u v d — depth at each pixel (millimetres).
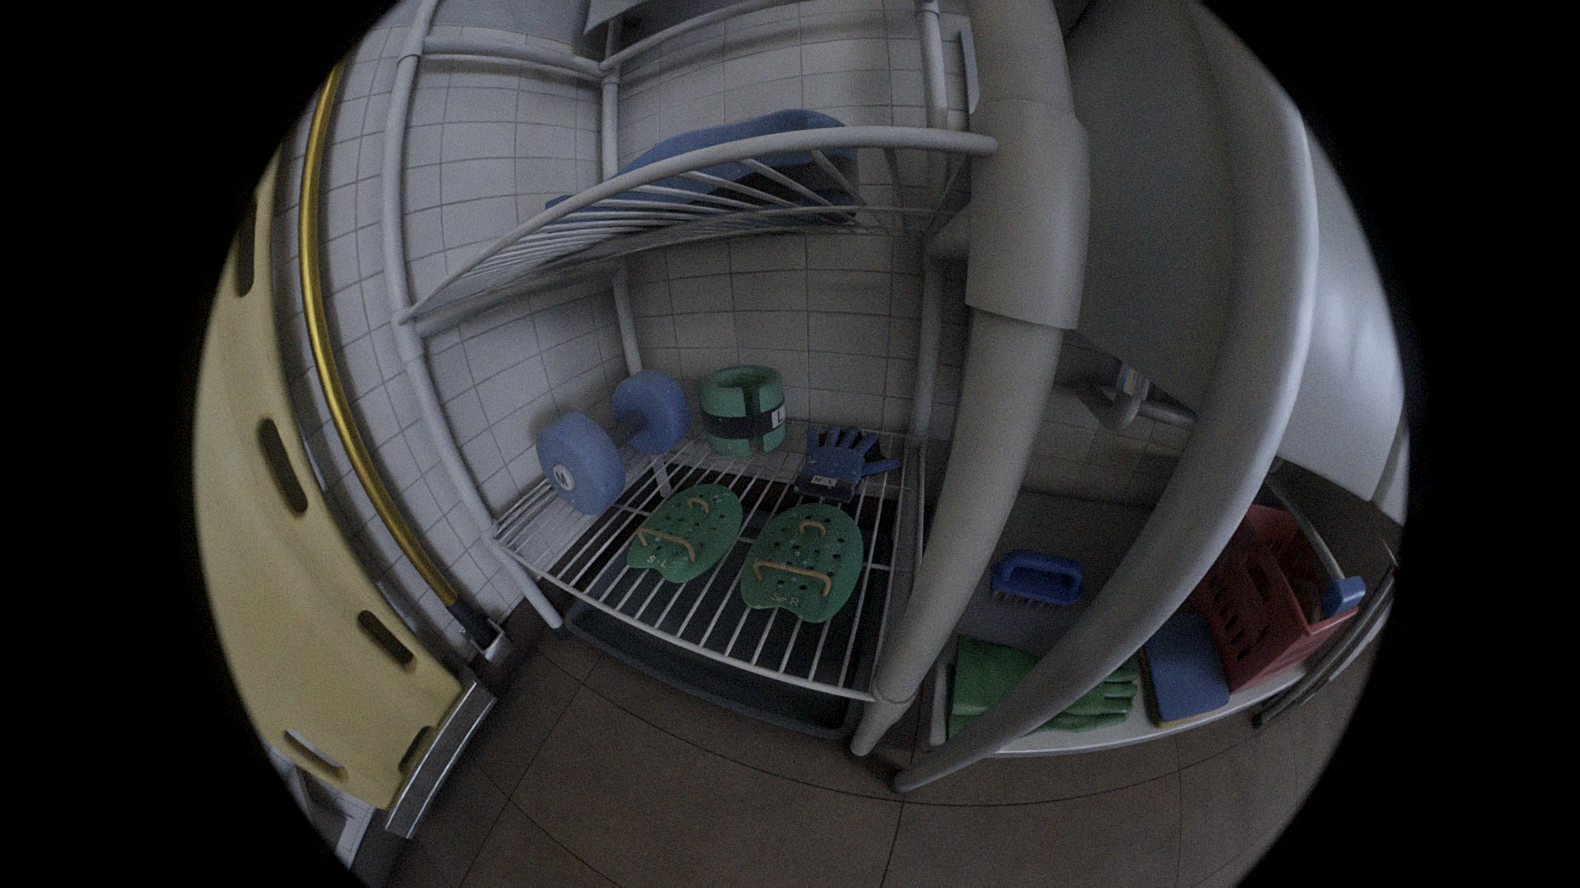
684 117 450
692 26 258
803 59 345
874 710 265
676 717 470
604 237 242
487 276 233
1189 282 76
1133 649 87
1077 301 80
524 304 469
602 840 256
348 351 170
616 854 241
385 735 126
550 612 536
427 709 220
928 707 337
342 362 164
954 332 563
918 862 251
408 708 188
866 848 284
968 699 309
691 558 387
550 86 286
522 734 375
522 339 485
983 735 175
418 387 271
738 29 312
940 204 176
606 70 324
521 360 494
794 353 678
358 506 211
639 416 547
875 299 577
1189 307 80
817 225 358
